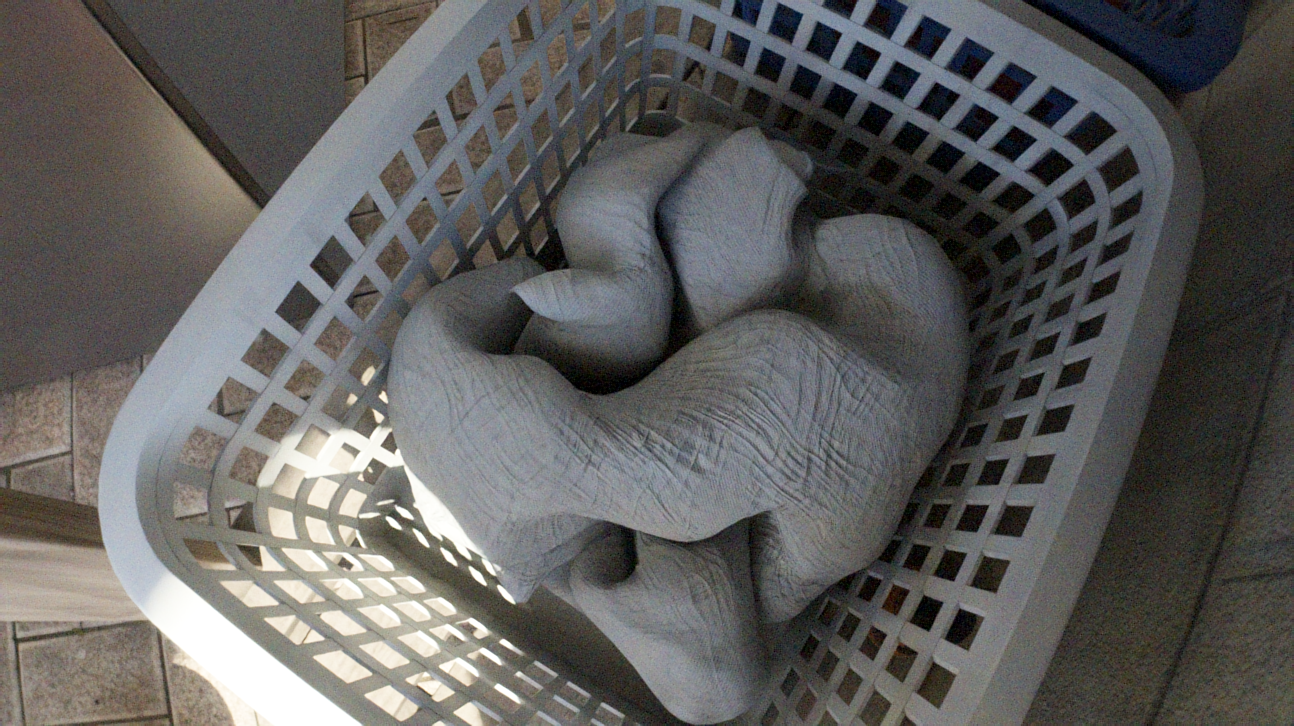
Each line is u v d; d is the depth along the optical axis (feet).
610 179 1.384
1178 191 1.073
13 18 0.965
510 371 1.204
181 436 1.010
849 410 1.163
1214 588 1.070
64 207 1.475
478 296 1.354
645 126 1.926
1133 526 1.414
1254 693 0.845
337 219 1.112
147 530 0.909
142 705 2.097
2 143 1.218
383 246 1.247
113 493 0.915
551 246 1.812
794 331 1.163
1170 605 1.149
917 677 1.031
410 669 1.102
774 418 1.145
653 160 1.370
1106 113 1.197
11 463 2.328
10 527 0.910
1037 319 1.342
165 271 1.867
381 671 1.030
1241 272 1.462
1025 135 1.767
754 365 1.196
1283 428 1.080
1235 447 1.196
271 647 0.884
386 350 1.405
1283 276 1.284
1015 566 0.968
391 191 2.628
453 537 1.415
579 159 1.720
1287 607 0.872
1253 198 1.543
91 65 1.125
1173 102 2.444
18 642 2.147
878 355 1.165
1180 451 1.382
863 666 1.210
